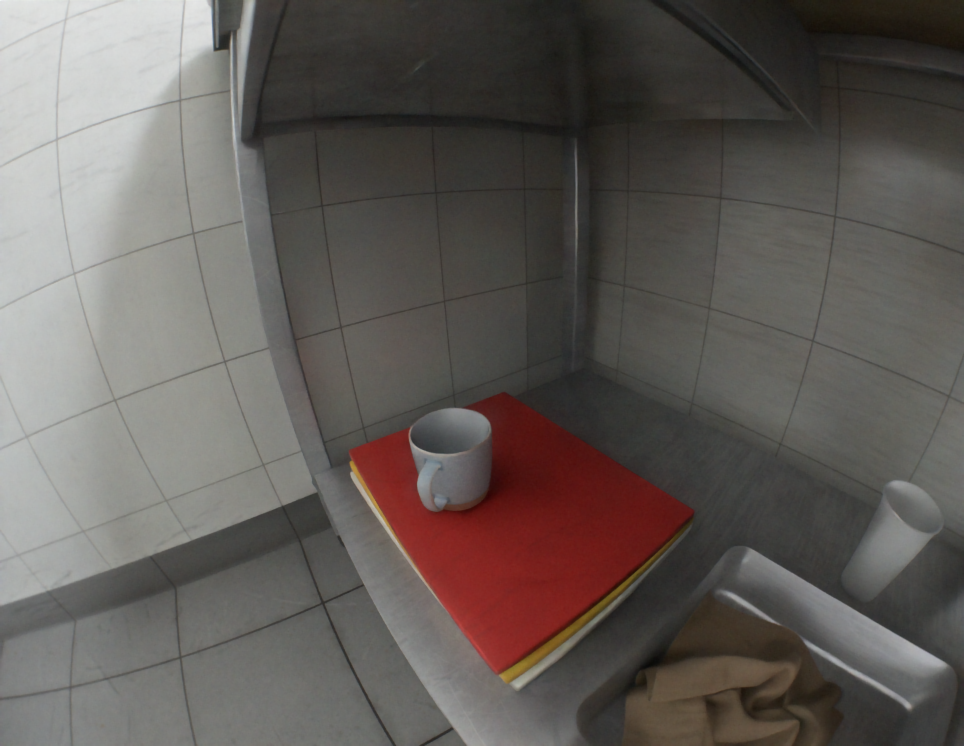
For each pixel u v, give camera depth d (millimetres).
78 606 379
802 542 391
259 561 623
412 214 612
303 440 546
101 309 355
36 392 303
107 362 380
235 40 286
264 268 433
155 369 435
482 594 343
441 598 340
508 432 595
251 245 412
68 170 253
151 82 284
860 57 231
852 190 365
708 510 472
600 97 371
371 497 492
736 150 491
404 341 690
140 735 248
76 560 378
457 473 402
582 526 418
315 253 539
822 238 431
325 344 601
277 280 449
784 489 484
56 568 347
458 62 256
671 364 745
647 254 711
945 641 181
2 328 240
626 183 690
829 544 375
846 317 435
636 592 375
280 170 459
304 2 122
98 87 232
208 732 304
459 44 217
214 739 298
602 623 346
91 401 373
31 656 241
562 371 907
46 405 319
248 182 379
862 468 453
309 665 449
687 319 684
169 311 427
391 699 416
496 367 846
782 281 509
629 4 148
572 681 291
